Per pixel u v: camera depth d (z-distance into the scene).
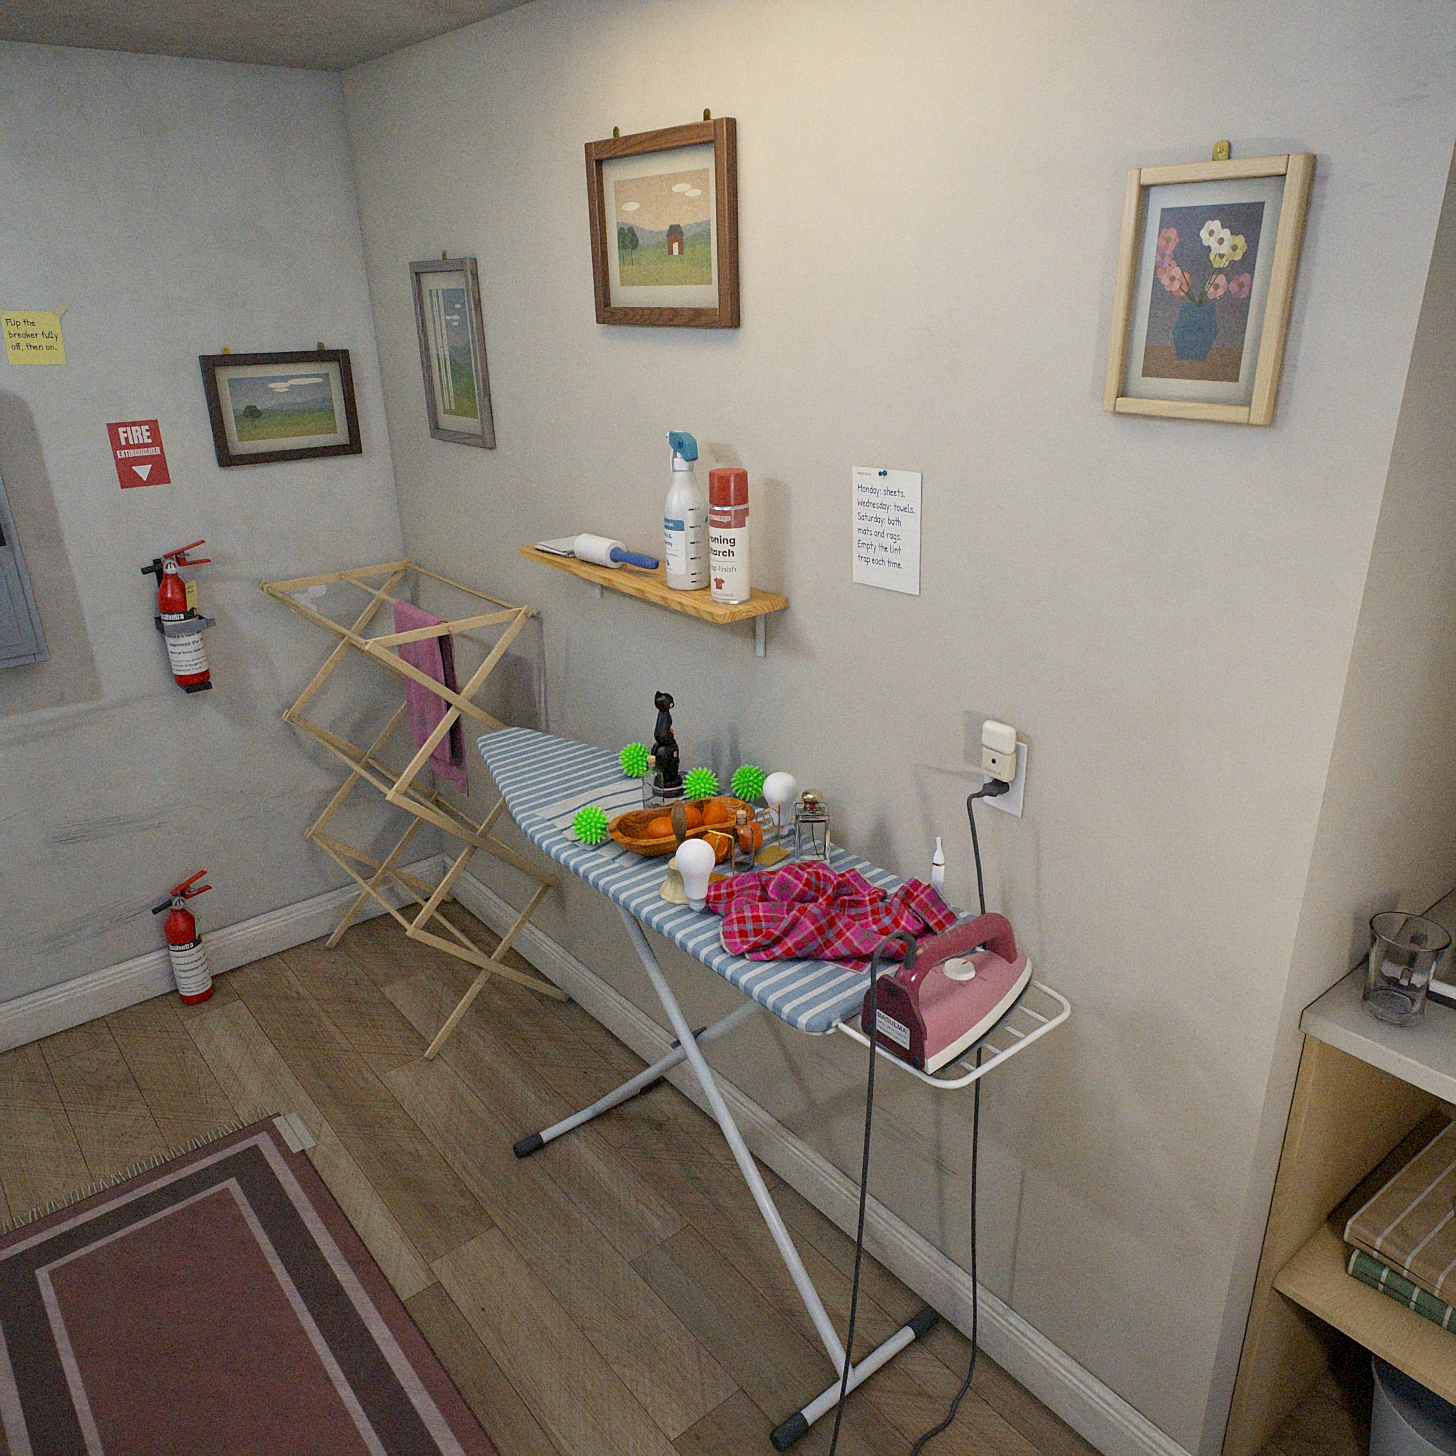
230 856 3.101
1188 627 1.364
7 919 2.793
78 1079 2.757
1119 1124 1.651
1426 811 1.534
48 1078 2.763
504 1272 2.195
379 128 2.640
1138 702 1.445
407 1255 2.238
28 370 2.505
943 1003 1.406
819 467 1.788
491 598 2.713
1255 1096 1.460
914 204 1.519
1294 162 1.128
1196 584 1.342
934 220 1.501
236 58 2.543
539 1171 2.439
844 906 1.685
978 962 1.484
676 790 2.118
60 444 2.581
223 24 2.205
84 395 2.584
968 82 1.410
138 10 2.083
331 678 3.138
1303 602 1.250
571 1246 2.250
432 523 2.972
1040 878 1.648
